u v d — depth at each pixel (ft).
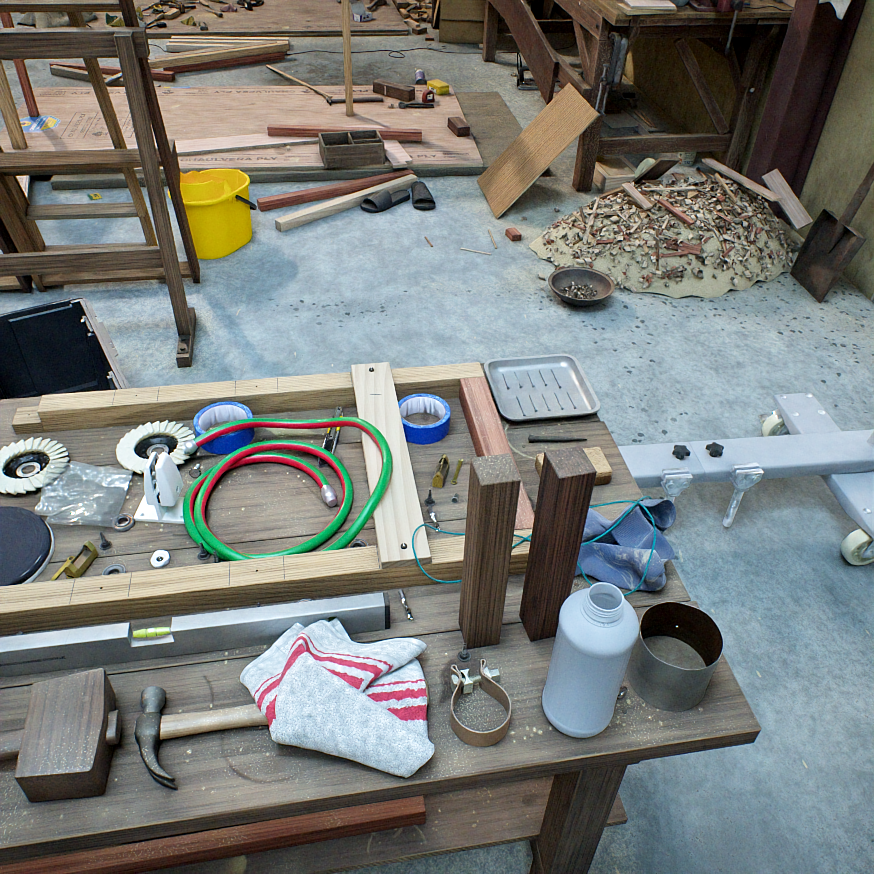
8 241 9.525
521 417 4.567
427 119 14.728
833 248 10.523
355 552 3.657
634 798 5.489
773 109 11.294
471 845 4.459
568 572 3.239
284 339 9.552
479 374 4.729
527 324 9.977
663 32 11.706
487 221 12.115
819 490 7.874
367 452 4.101
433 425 4.410
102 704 3.001
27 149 13.069
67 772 2.801
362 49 18.705
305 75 17.113
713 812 5.434
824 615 6.721
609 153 12.783
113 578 3.500
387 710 3.021
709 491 7.812
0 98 12.547
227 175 11.236
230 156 13.126
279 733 2.984
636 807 5.443
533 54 13.893
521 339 9.719
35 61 17.229
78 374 8.555
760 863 5.193
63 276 10.109
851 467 7.280
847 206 10.205
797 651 6.440
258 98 15.287
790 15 11.259
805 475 7.266
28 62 17.162
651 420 8.617
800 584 6.966
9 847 2.793
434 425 4.410
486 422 4.394
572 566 3.220
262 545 3.865
